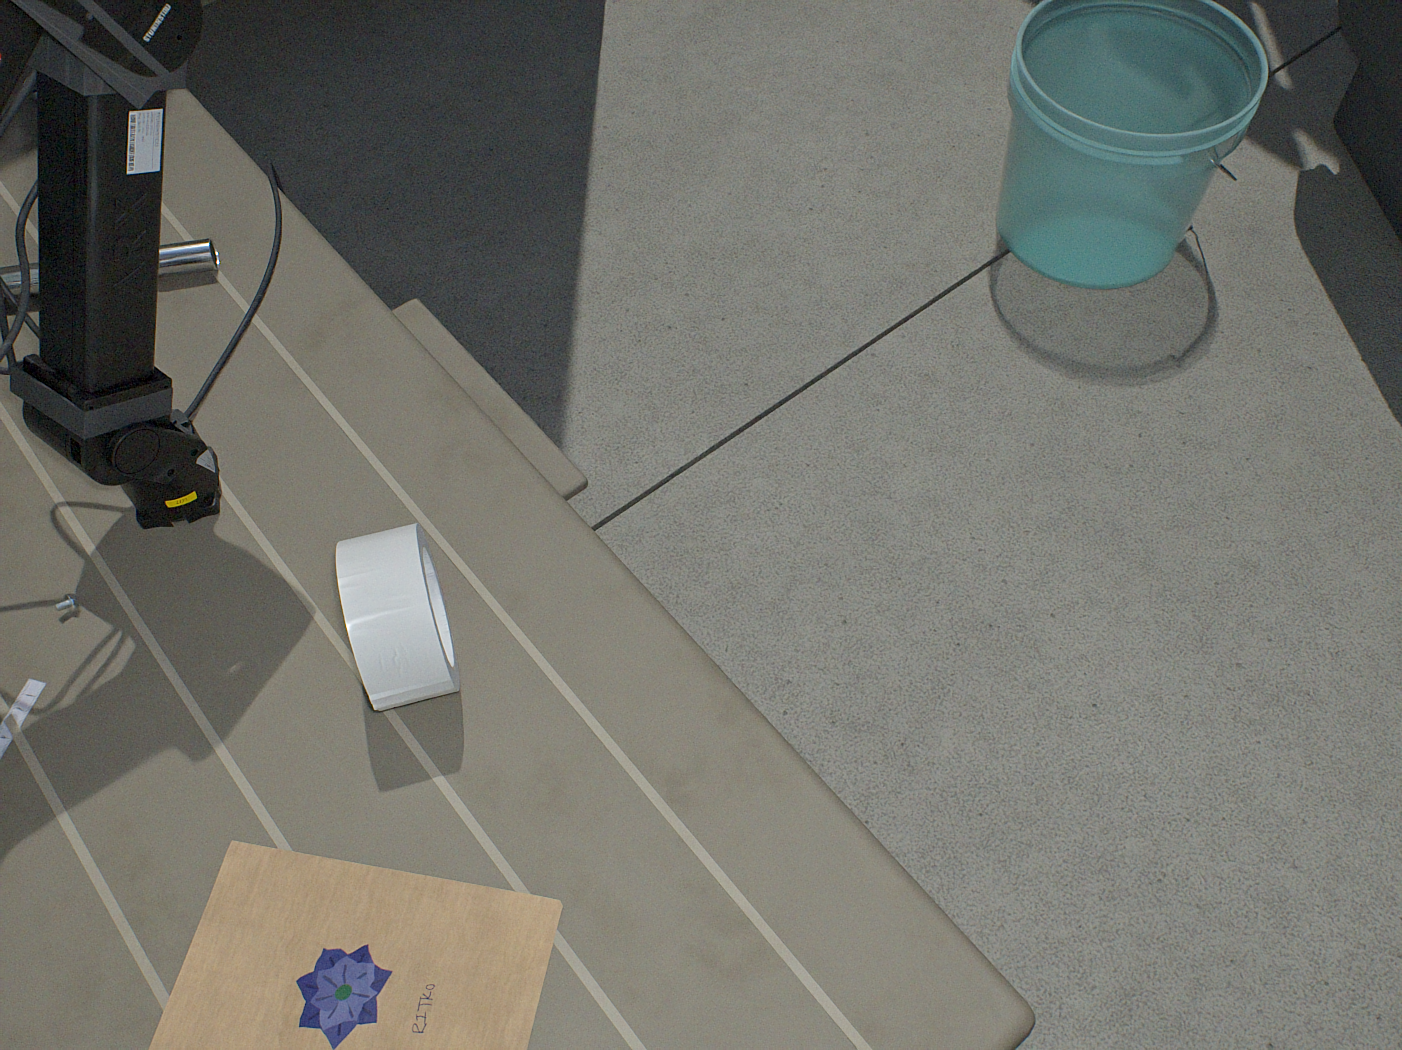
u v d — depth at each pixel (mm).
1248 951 1252
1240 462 1574
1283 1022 1215
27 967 716
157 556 865
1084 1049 1205
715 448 1612
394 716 796
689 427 1619
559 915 724
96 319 726
